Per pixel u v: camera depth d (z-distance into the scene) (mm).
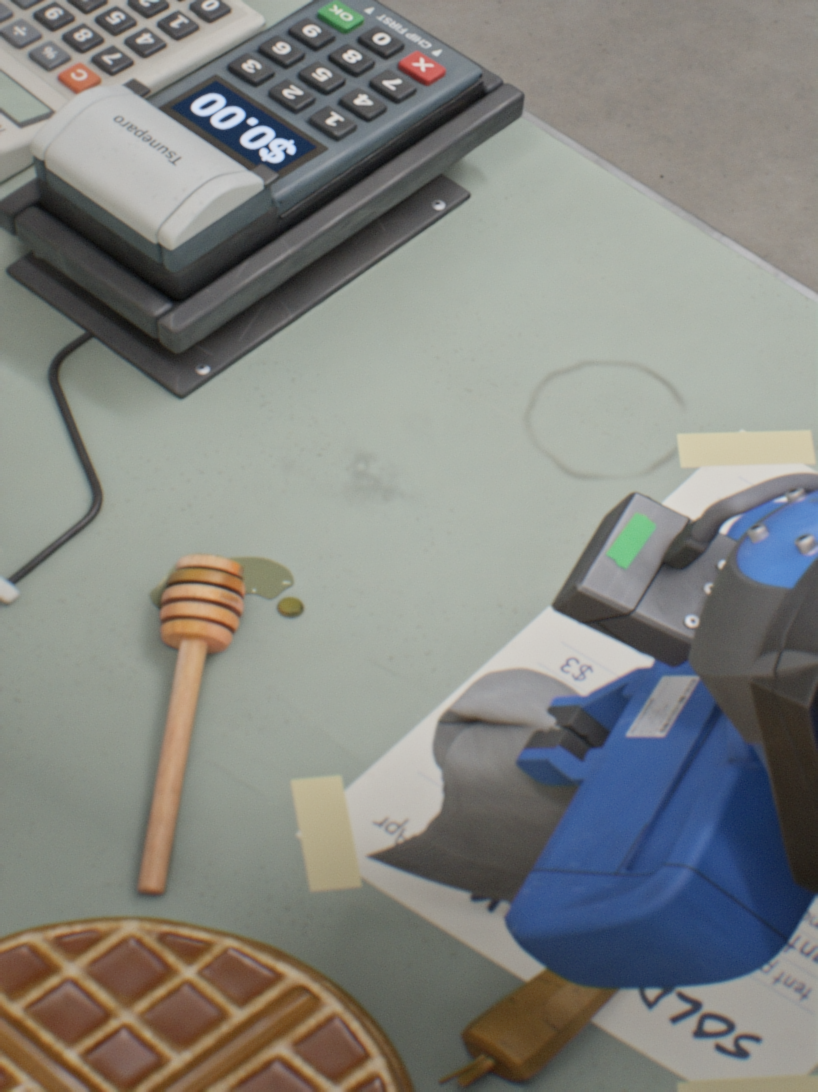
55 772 1121
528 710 957
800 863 714
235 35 1370
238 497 1213
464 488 1222
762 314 1290
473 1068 1026
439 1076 1041
